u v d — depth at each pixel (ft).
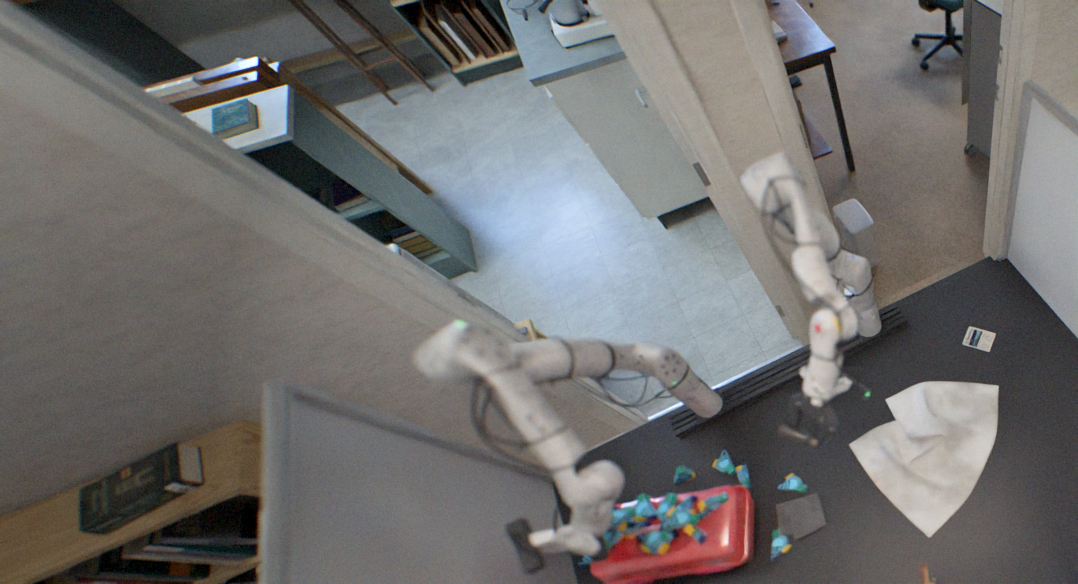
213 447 4.144
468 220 9.525
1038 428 4.835
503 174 10.111
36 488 3.904
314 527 2.575
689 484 4.620
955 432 4.810
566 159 10.298
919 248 9.060
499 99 11.265
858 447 4.757
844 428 4.860
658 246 9.160
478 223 9.485
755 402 4.994
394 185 7.931
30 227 2.869
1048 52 5.755
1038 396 4.995
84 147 2.747
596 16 6.891
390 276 4.031
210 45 10.445
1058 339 5.304
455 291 4.723
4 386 3.343
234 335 3.793
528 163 10.255
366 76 10.649
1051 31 5.543
